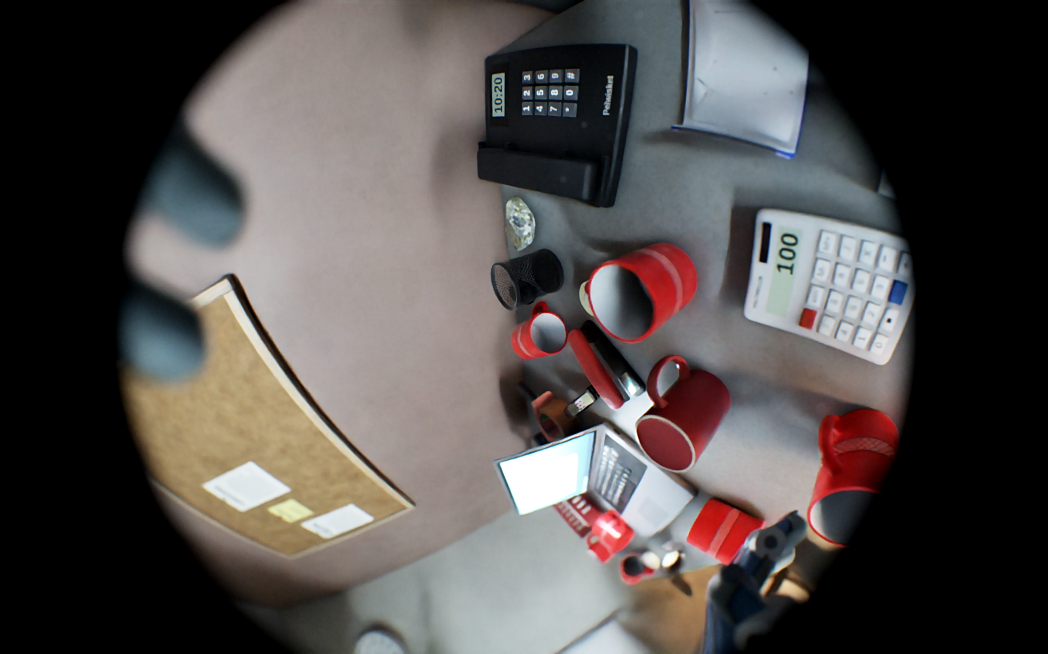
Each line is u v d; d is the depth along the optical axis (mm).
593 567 959
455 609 818
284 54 162
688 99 146
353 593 819
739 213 165
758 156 128
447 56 297
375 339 471
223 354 281
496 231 521
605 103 199
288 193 277
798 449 161
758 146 106
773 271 146
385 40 233
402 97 303
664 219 235
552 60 196
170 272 186
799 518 82
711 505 256
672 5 98
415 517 819
